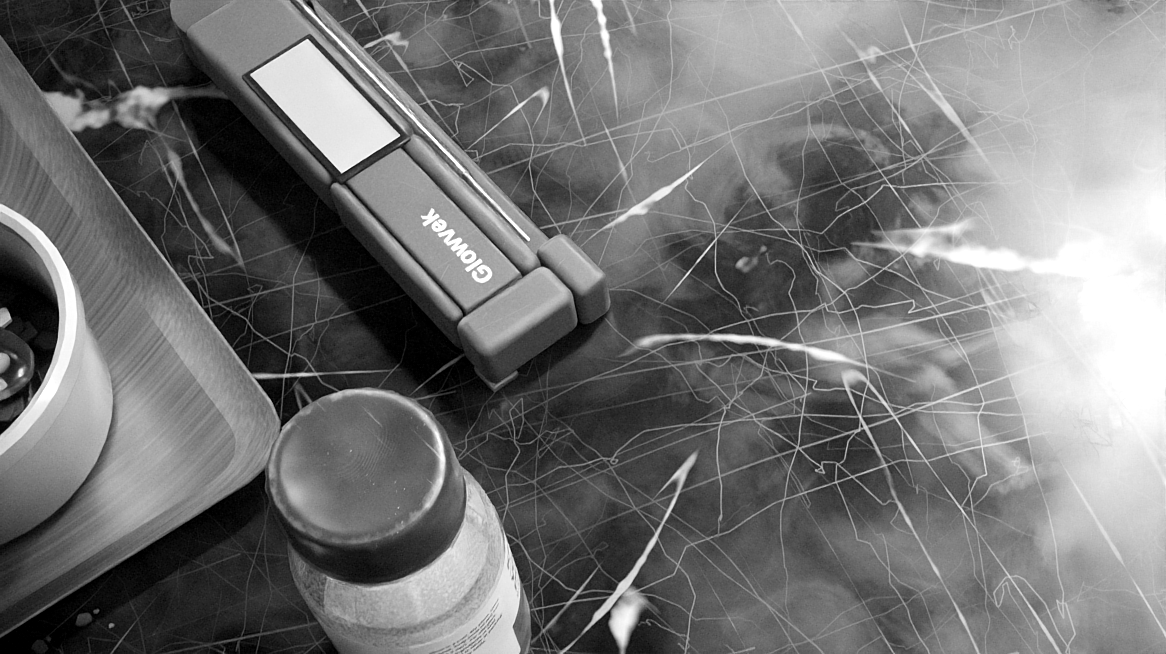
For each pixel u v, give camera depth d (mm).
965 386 496
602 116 536
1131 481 483
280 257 517
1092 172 525
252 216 523
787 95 538
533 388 497
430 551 380
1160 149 528
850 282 510
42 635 468
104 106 541
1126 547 474
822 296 508
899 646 464
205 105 540
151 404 492
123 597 472
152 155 533
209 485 481
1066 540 476
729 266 513
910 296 508
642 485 484
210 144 534
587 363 500
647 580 473
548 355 502
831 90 539
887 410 493
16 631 468
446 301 486
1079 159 527
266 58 521
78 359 453
